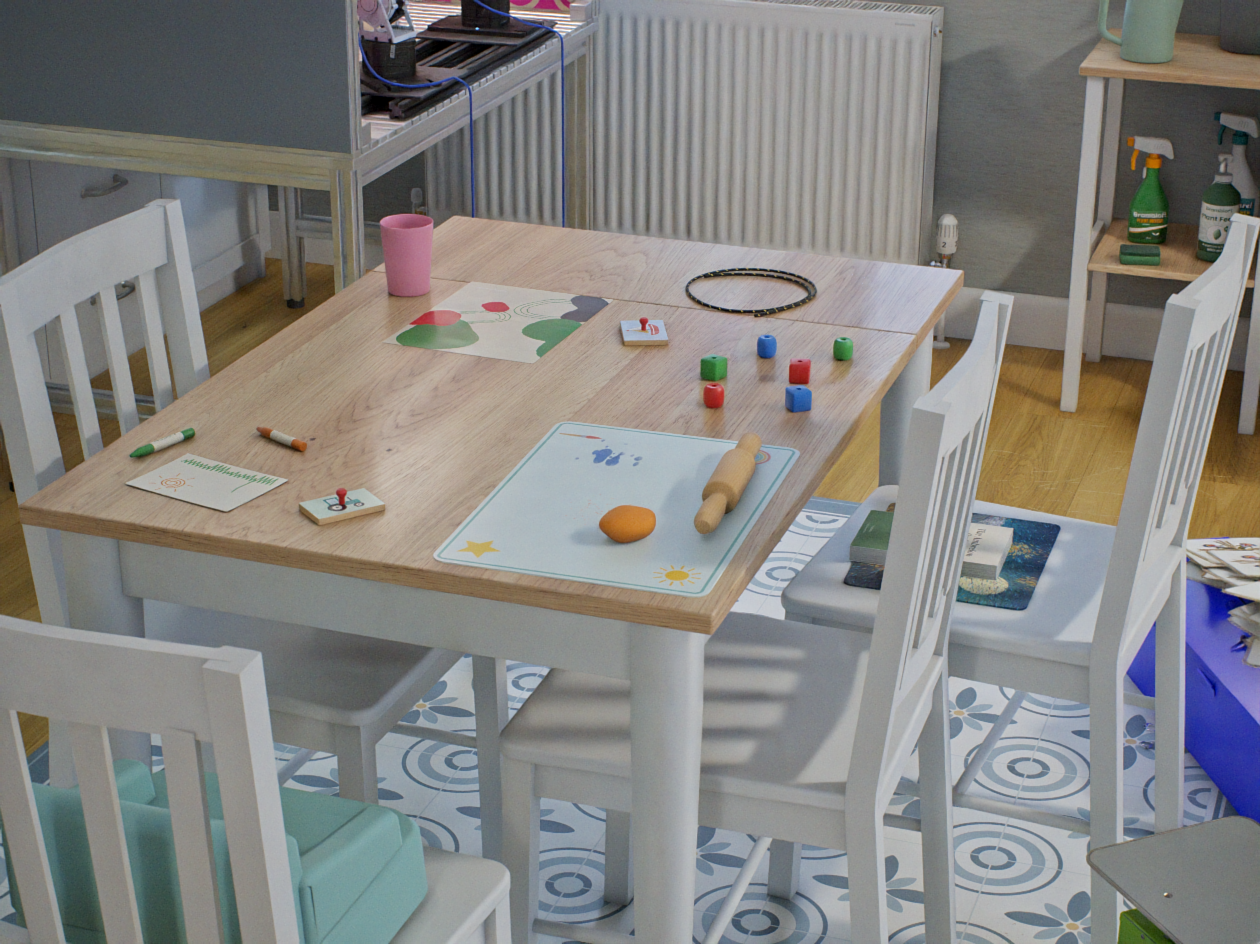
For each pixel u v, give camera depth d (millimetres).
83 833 2117
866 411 2855
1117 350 5232
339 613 2514
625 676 2421
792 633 2926
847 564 3118
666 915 2496
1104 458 4679
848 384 2915
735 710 2739
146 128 4077
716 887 3217
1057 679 2919
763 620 2960
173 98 4038
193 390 2882
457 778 3488
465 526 2498
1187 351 2702
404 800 3428
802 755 2641
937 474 2407
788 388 2827
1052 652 2899
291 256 5469
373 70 4225
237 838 1913
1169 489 2913
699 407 2837
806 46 5101
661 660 2376
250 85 3979
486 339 3060
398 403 2844
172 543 2499
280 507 2548
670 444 2719
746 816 2617
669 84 5235
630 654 2409
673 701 2390
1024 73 5089
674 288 3267
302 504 2536
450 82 4313
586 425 2774
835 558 3135
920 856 3294
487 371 2951
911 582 2436
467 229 3526
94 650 1872
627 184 5359
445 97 4349
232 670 1830
